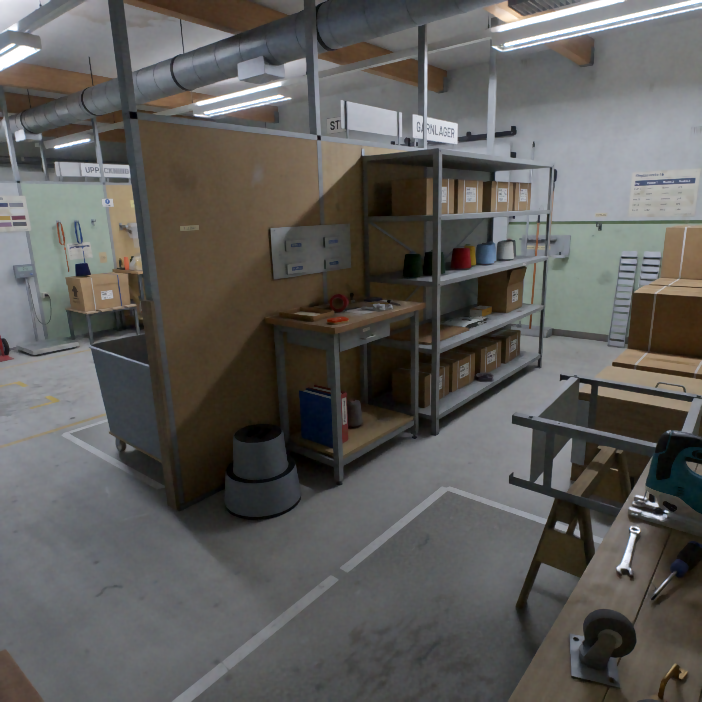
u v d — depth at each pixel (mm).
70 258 6875
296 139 3128
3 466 3431
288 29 3650
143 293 7003
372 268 3867
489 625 2013
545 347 5909
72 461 3473
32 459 3519
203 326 2806
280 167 3063
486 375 4443
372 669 1836
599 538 2515
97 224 7084
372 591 2211
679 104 5182
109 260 7275
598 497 2867
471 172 4803
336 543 2537
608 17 3603
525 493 2928
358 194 3631
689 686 770
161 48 5395
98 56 5601
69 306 6953
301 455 3463
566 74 5760
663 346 3608
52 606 2178
